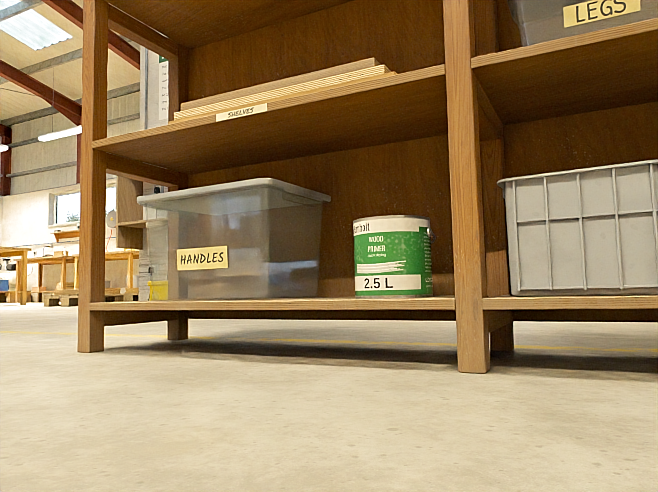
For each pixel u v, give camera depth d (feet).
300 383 2.549
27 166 37.993
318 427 1.731
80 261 4.169
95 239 4.169
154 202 4.023
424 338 4.619
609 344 3.857
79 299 4.146
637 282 2.529
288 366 3.123
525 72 2.880
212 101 3.738
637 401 2.001
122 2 4.418
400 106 3.377
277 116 3.516
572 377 2.542
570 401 2.027
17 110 37.079
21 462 1.438
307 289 4.248
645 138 3.412
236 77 5.008
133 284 29.567
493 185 3.688
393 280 3.185
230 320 8.149
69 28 27.573
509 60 2.725
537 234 2.778
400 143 4.194
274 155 4.533
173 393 2.370
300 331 5.703
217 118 3.599
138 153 4.367
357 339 4.668
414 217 3.247
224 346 4.336
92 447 1.564
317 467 1.343
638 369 2.729
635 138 3.438
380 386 2.424
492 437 1.572
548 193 2.760
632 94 3.256
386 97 3.211
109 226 31.892
